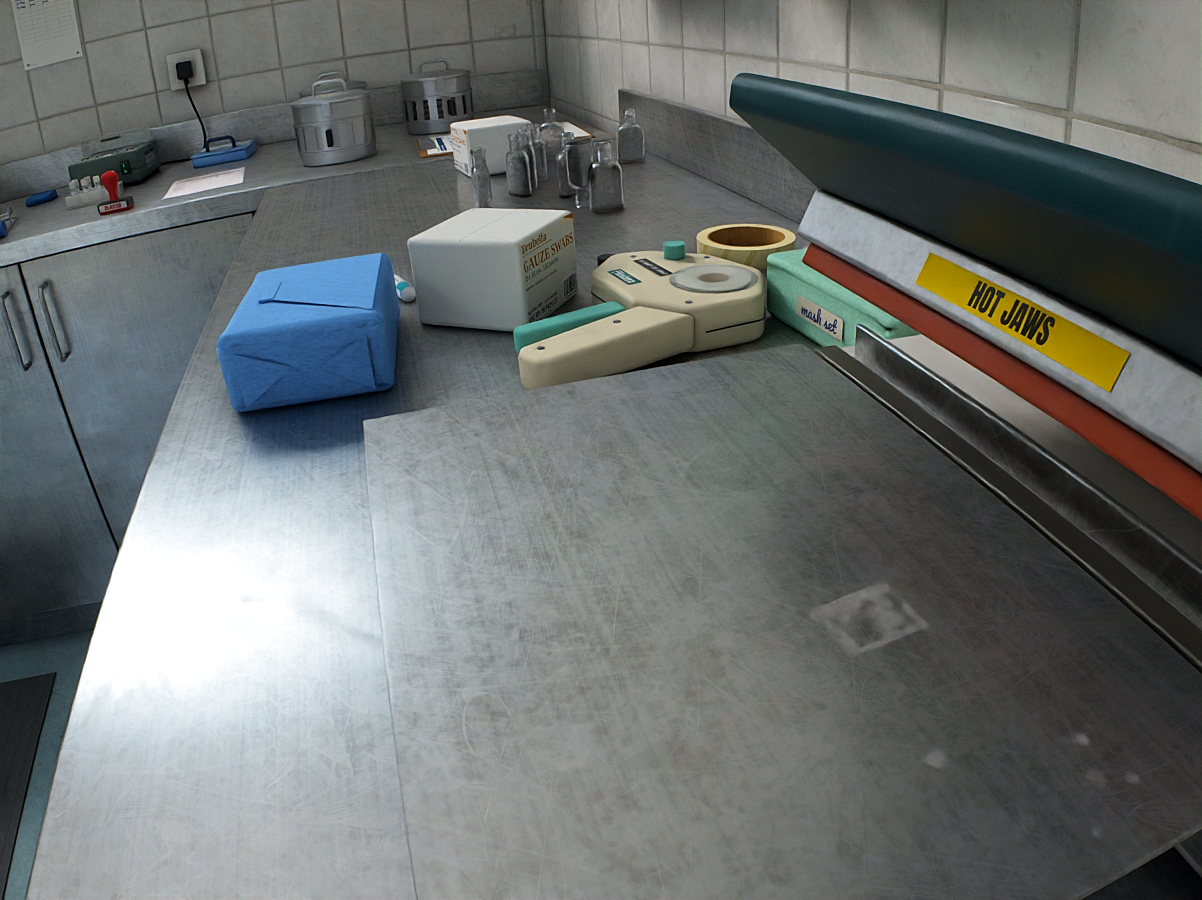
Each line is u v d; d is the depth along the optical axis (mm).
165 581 403
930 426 373
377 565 306
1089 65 494
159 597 392
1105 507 297
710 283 633
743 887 186
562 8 1752
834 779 212
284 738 311
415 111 1789
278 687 336
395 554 312
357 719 320
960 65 622
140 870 254
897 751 218
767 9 903
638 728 233
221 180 1465
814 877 187
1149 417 228
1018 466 345
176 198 1364
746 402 404
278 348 547
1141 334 235
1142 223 175
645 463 359
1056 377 264
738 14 974
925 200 290
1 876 1146
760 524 316
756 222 923
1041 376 278
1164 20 423
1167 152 452
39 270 1312
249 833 271
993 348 301
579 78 1733
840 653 253
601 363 560
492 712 241
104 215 1322
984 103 608
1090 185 189
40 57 1610
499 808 210
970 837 191
